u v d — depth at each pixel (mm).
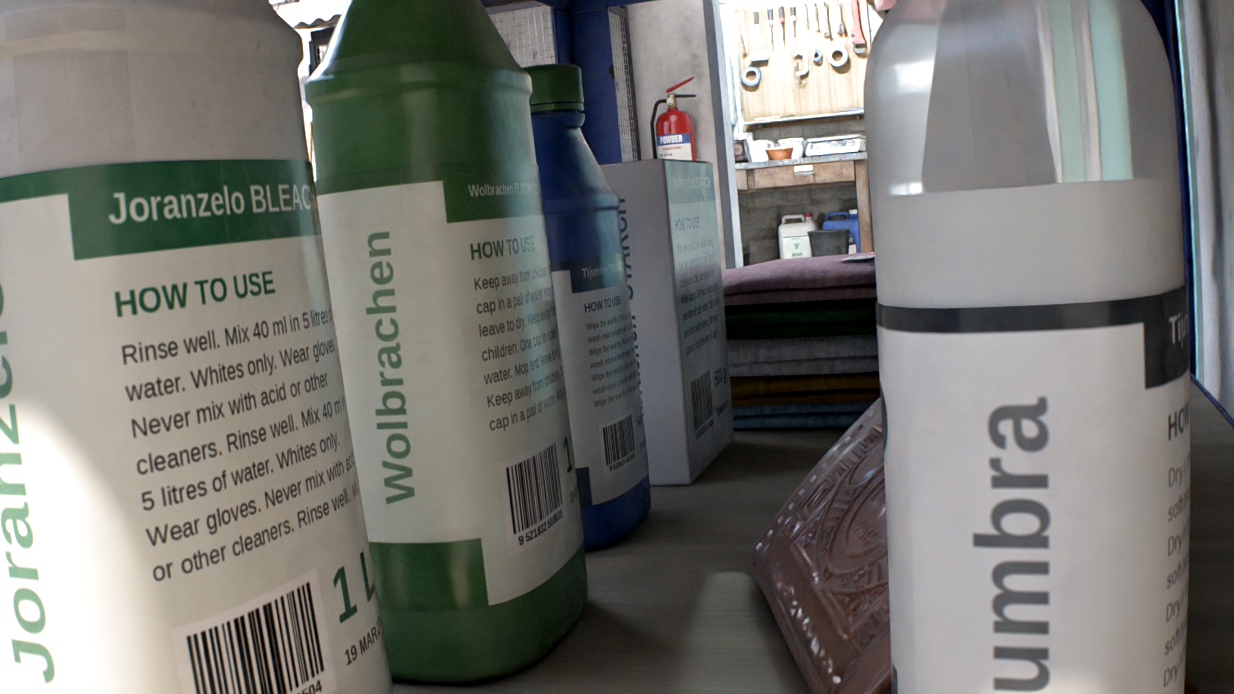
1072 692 160
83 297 204
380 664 273
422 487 338
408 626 345
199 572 218
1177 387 159
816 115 6884
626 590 424
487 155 344
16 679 216
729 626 377
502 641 346
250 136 237
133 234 209
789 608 349
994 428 159
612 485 482
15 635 214
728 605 397
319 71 337
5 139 201
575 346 469
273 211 242
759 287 674
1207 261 789
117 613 208
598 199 481
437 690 345
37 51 199
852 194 6996
